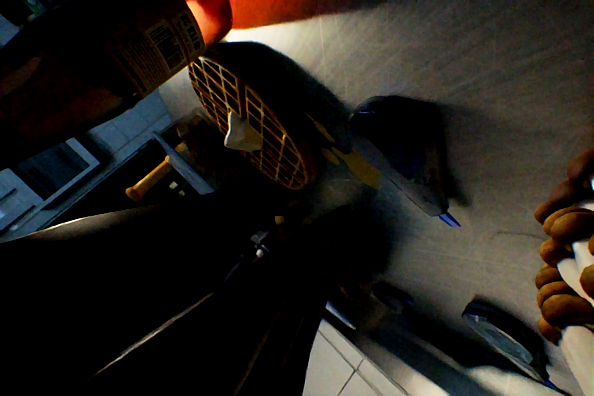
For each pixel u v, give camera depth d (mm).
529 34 89
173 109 610
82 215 6440
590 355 67
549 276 91
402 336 427
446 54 111
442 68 117
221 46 242
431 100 131
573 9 78
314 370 535
